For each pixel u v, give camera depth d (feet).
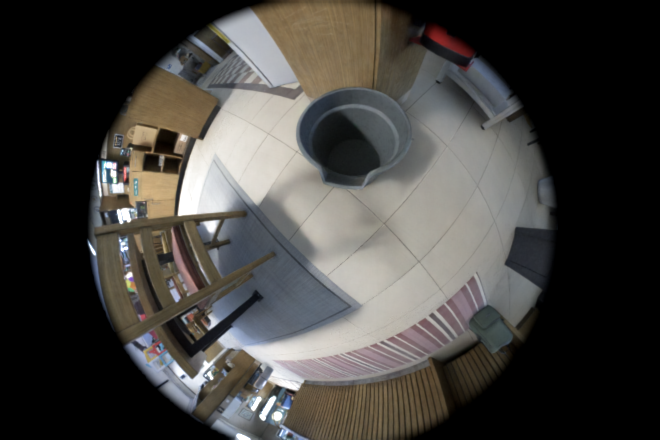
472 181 1.128
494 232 1.027
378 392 1.550
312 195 1.976
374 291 1.935
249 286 2.835
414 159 1.443
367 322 2.071
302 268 2.225
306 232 2.105
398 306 1.843
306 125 0.970
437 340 1.597
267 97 1.881
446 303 1.511
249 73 1.867
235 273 1.377
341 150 1.711
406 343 1.869
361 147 1.622
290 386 5.901
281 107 1.848
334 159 1.765
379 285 1.896
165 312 0.369
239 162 2.324
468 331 1.257
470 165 1.083
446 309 1.513
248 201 2.353
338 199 1.877
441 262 1.523
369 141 1.507
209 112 2.140
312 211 2.020
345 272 2.026
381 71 0.451
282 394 5.753
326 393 2.412
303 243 2.153
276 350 3.474
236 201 2.467
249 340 4.068
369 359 2.252
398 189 1.604
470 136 0.928
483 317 0.874
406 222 1.641
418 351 1.788
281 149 1.999
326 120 1.090
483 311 0.981
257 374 4.644
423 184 1.471
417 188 1.512
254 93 1.950
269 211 2.249
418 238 1.614
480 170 1.006
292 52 0.478
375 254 1.846
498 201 0.909
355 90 0.699
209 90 2.644
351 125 1.272
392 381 1.719
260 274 2.589
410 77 0.633
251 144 2.167
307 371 3.358
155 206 2.650
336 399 1.908
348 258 1.975
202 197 3.012
